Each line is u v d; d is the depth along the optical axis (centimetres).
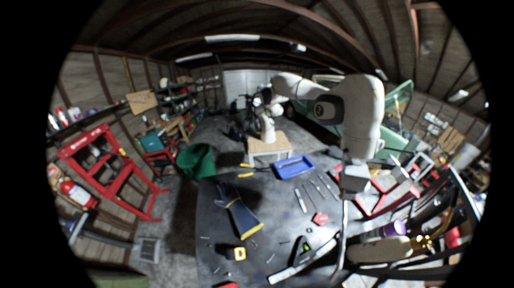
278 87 36.8
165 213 87.6
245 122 313.5
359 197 41.1
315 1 83.0
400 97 93.8
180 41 98.8
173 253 50.8
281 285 15.3
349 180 16.3
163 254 44.5
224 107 501.1
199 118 380.2
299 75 499.5
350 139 16.4
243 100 505.8
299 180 55.0
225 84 420.1
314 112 23.8
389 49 97.1
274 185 52.5
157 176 119.5
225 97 453.7
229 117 410.4
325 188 49.3
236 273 18.4
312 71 517.3
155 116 155.0
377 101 10.3
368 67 238.4
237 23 146.9
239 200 41.7
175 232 72.2
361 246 17.1
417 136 148.3
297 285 14.8
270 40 340.9
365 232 23.5
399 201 17.3
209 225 32.5
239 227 31.2
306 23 177.1
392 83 195.0
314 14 67.6
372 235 19.0
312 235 30.3
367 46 146.0
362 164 16.8
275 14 148.1
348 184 16.6
